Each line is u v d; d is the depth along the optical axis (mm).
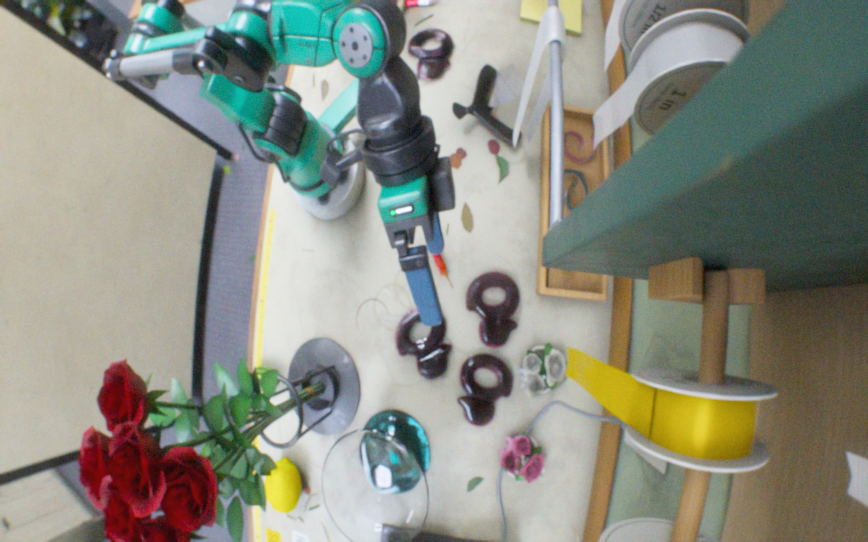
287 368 597
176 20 244
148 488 165
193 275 1439
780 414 162
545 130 555
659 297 159
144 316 1115
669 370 177
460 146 603
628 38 190
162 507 160
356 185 583
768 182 51
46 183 608
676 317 357
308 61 197
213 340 1576
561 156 266
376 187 611
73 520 1333
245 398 250
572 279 554
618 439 463
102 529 1534
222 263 1609
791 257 94
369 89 198
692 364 312
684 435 122
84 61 673
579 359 275
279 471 524
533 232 576
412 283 249
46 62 528
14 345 504
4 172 452
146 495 163
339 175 253
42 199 599
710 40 123
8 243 485
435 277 586
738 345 237
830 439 111
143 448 163
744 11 127
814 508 110
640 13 166
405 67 208
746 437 106
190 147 1328
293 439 410
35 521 1084
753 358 204
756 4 181
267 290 615
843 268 86
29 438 523
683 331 338
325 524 562
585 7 607
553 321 559
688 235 101
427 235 234
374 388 578
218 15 990
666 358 370
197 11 960
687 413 123
